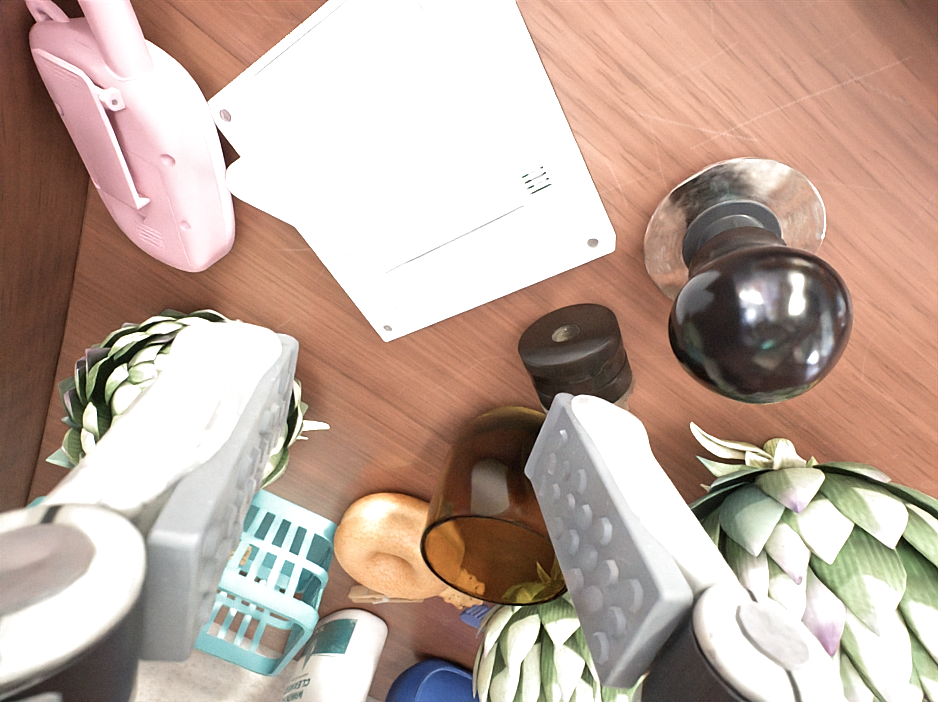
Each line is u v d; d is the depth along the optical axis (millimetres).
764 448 287
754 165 195
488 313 272
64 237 286
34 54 189
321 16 189
